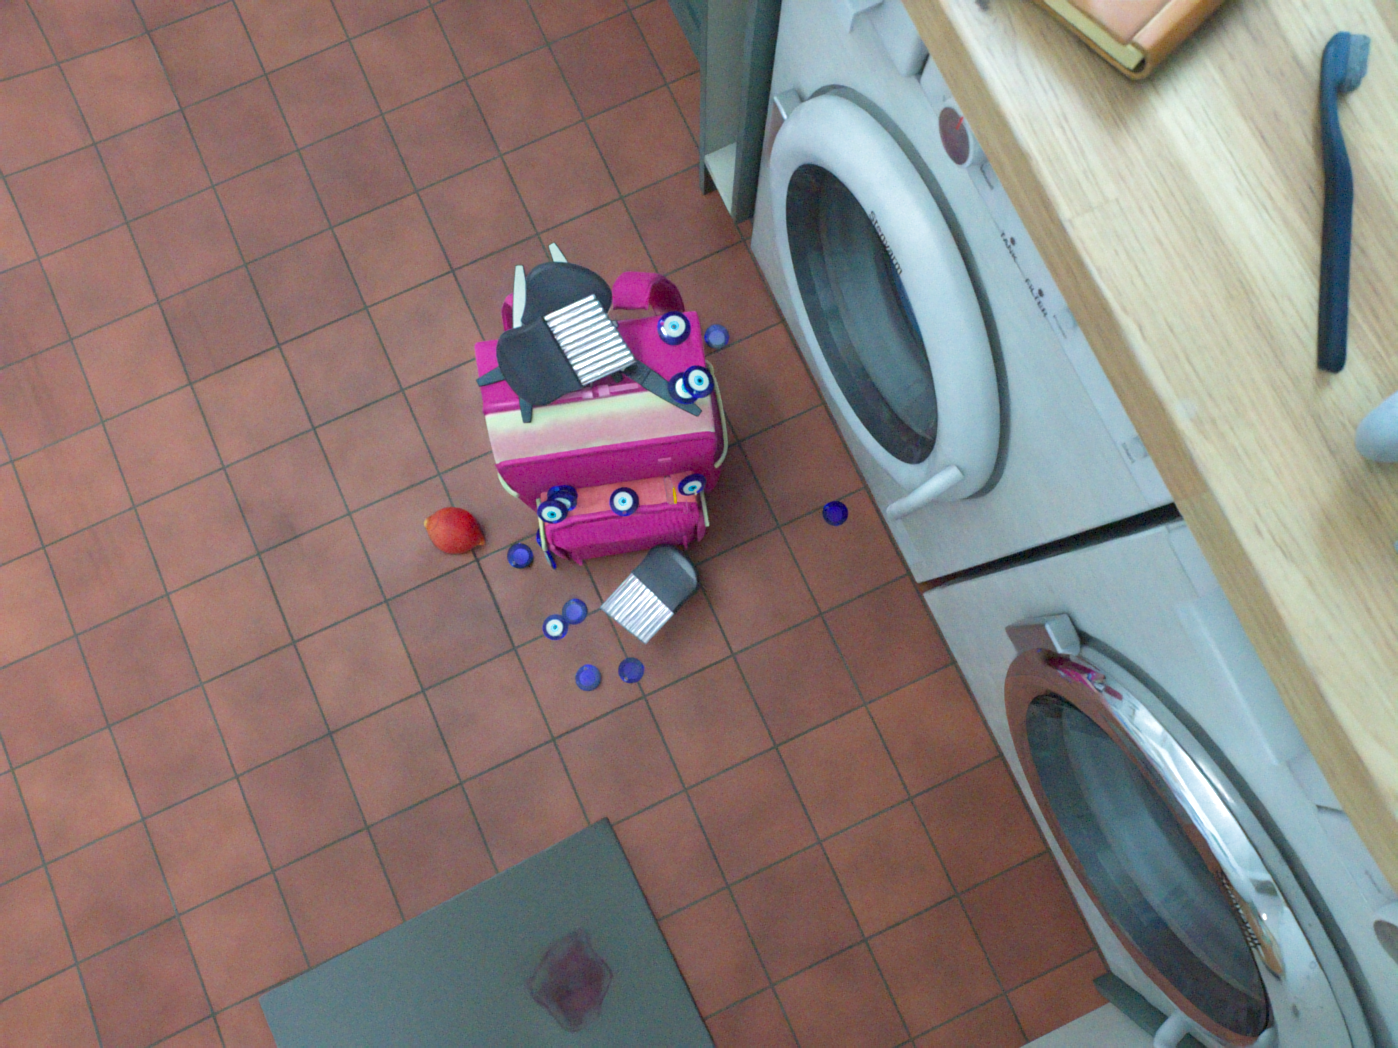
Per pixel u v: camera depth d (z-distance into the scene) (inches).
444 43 59.89
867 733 53.48
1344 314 18.76
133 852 52.84
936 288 30.40
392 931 51.83
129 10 60.33
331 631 54.55
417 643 54.41
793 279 44.60
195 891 52.51
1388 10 20.13
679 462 44.80
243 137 59.05
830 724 53.56
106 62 59.83
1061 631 34.64
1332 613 18.34
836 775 53.15
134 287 57.67
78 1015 51.65
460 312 57.29
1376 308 19.23
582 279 38.48
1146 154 19.75
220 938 52.14
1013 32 20.18
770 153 41.31
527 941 51.70
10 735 53.83
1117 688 31.42
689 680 53.98
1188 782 28.70
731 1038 51.19
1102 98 19.94
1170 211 19.56
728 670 54.04
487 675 54.11
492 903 52.00
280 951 52.02
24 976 51.98
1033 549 46.07
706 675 54.01
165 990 51.77
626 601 51.96
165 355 57.03
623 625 51.68
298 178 58.63
